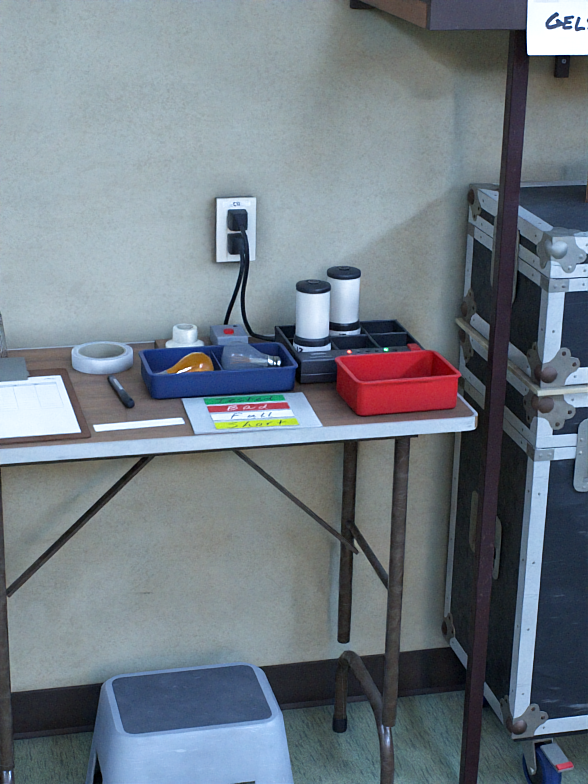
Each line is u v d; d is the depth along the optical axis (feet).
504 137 8.202
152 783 8.891
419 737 10.221
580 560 9.044
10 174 8.875
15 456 7.760
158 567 9.935
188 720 9.010
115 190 9.048
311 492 10.010
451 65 9.269
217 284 9.388
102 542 9.784
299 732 10.244
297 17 8.957
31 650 9.922
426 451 10.106
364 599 10.373
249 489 9.900
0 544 8.156
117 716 9.038
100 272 9.192
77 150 8.918
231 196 9.218
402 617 10.490
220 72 8.959
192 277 9.336
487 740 10.206
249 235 9.240
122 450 7.884
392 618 8.874
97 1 8.665
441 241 9.635
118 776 8.878
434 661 10.658
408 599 10.453
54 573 9.779
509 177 8.230
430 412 8.351
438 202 9.543
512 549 9.167
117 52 8.785
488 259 9.248
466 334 9.679
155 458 9.676
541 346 8.549
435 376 8.293
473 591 9.112
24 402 8.314
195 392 8.456
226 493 9.871
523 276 8.745
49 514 9.636
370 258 9.562
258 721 9.022
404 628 10.523
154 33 8.797
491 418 8.692
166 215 9.169
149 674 9.475
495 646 9.547
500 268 8.396
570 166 9.668
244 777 9.018
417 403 8.316
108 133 8.927
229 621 10.188
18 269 9.071
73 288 9.187
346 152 9.298
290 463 9.906
